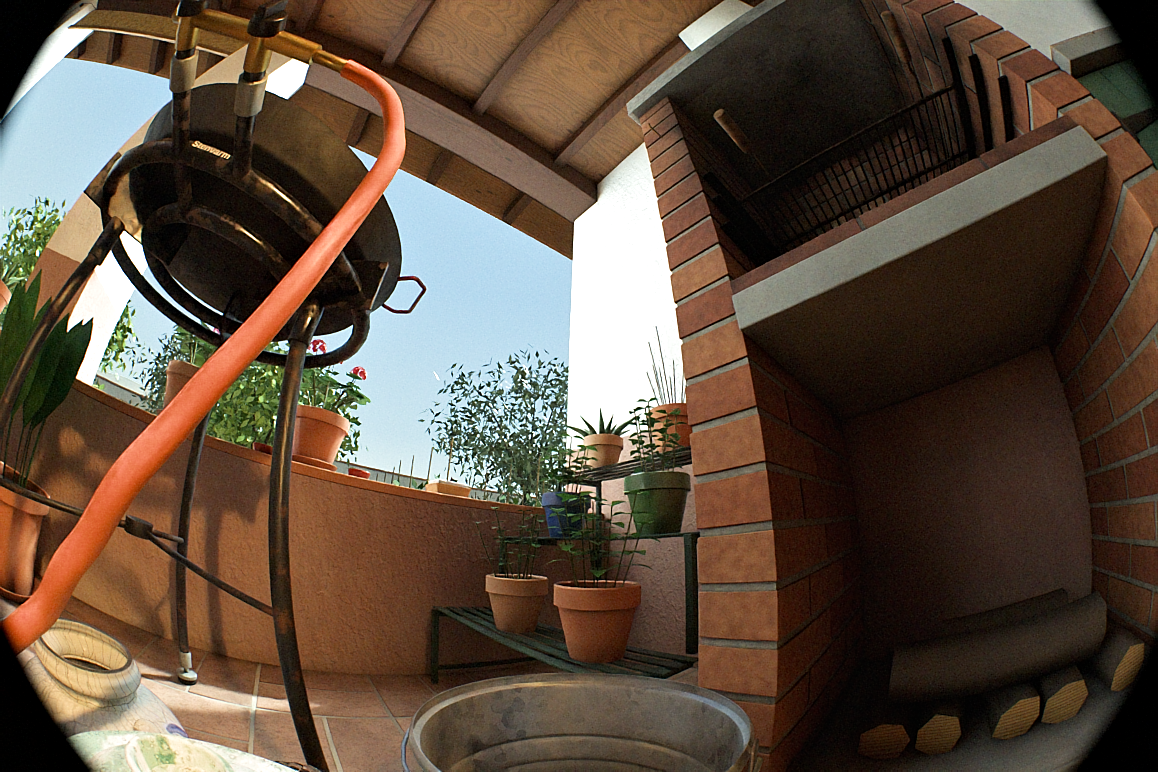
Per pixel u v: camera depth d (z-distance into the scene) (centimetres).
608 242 200.2
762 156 99.6
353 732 38.6
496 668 90.8
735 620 36.5
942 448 62.3
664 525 71.7
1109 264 14.2
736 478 43.6
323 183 33.9
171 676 24.2
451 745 22.4
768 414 47.2
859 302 40.8
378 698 56.0
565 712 31.6
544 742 28.9
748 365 47.2
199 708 21.8
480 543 104.9
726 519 42.7
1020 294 32.7
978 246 27.7
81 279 15.6
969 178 25.6
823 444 64.5
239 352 11.0
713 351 52.4
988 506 48.7
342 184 35.9
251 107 17.8
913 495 64.9
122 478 6.0
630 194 198.9
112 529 5.3
